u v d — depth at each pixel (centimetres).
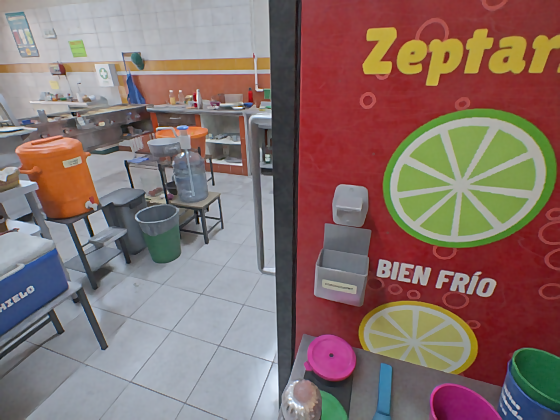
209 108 394.4
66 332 170.7
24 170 163.9
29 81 550.1
